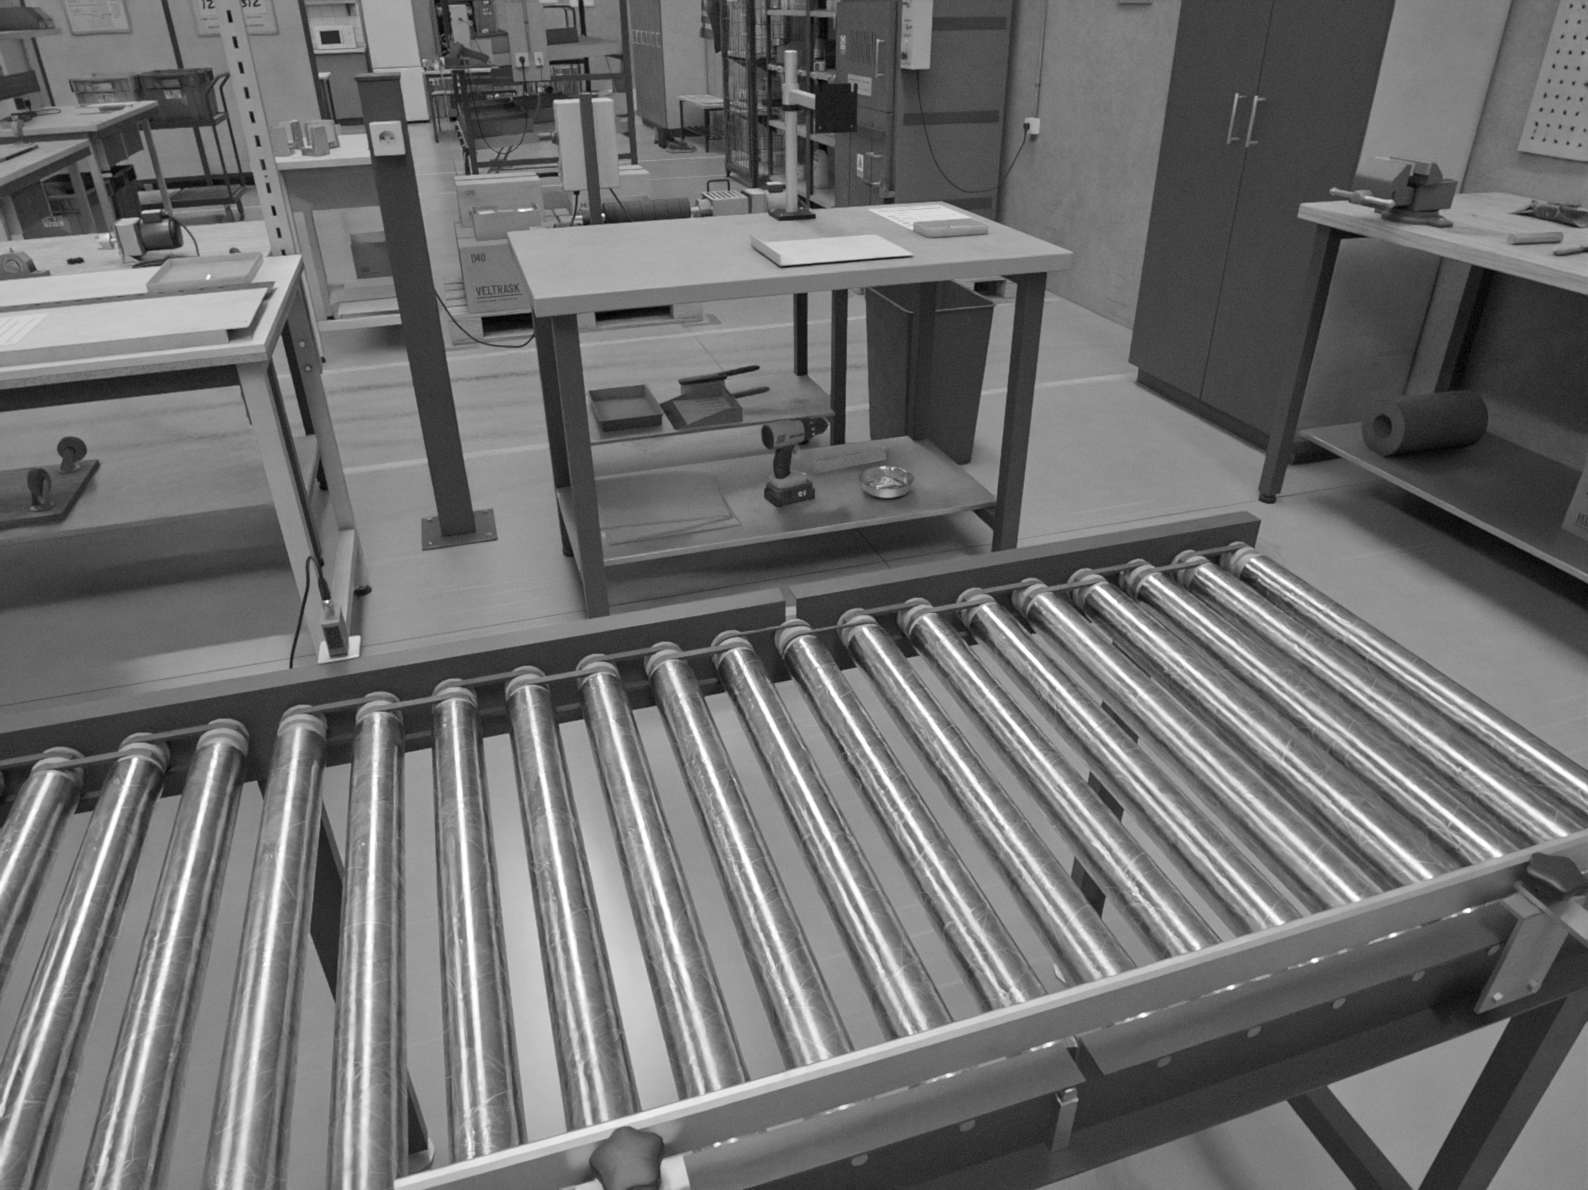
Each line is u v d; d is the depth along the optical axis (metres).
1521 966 0.751
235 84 2.229
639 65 12.541
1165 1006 0.729
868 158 5.799
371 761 0.965
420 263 2.735
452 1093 0.679
